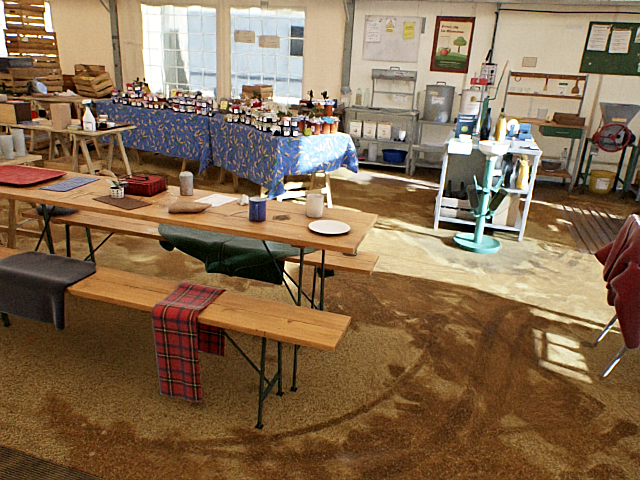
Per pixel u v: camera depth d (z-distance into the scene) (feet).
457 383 8.060
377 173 22.650
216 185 19.118
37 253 8.145
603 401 7.818
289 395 7.545
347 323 6.615
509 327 9.884
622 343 9.529
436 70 23.048
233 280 11.251
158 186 8.460
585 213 18.120
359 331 9.436
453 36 22.395
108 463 6.145
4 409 6.944
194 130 19.086
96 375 7.765
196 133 19.076
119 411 7.028
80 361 8.085
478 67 22.559
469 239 14.384
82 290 7.086
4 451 6.247
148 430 6.709
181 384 6.956
